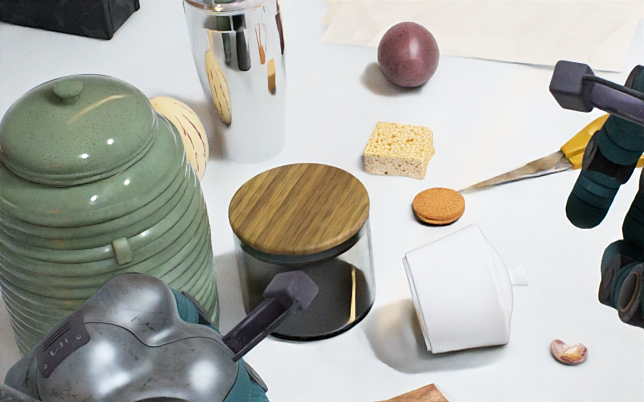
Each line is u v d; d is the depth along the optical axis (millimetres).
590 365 1342
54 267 1252
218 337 985
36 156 1229
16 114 1259
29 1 1783
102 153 1228
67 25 1781
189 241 1291
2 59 1764
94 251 1246
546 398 1318
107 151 1230
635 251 1034
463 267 1314
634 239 1038
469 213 1503
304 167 1409
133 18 1806
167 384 938
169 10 1812
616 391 1318
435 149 1581
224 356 962
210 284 1348
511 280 1348
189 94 1685
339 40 1731
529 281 1426
